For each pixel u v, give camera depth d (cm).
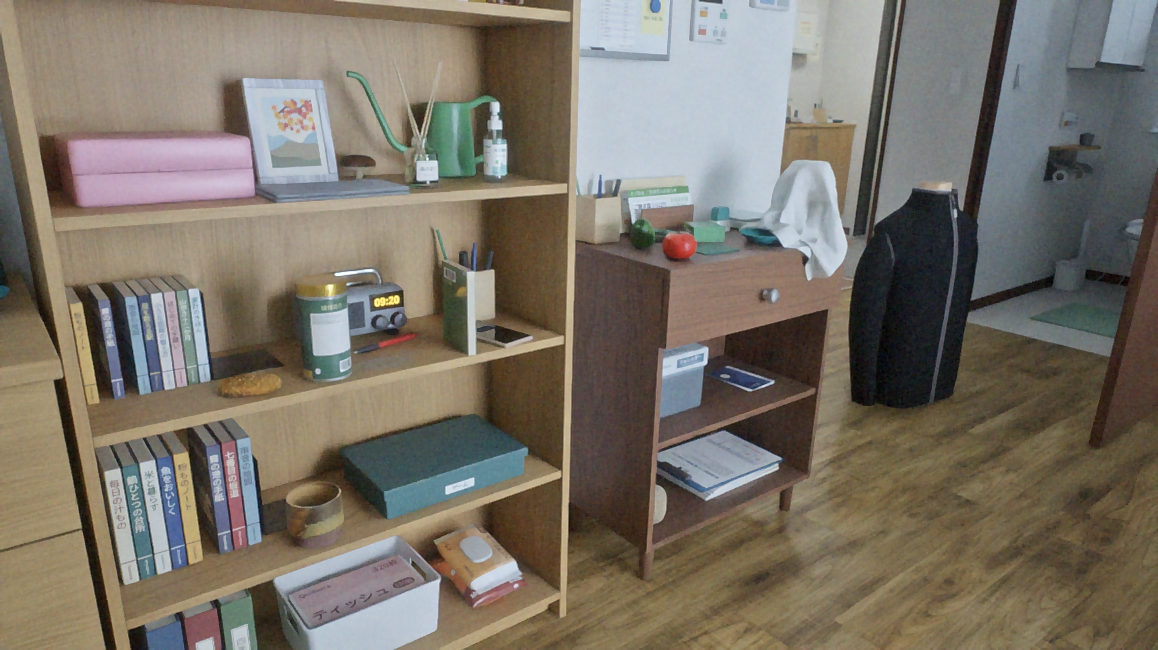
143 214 97.2
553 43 133.8
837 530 201.1
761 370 209.9
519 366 160.4
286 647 144.9
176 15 116.5
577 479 187.4
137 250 121.2
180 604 113.0
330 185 119.4
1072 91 420.6
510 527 175.1
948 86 373.2
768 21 200.0
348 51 133.6
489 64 150.2
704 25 184.2
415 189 124.5
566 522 158.7
